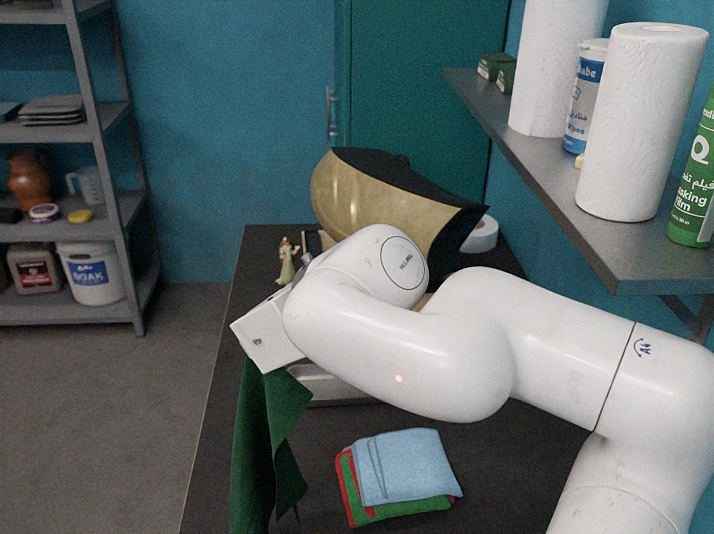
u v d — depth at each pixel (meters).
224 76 2.577
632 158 0.708
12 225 2.467
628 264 0.662
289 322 0.424
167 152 2.733
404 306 0.443
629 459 0.380
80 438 2.182
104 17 2.423
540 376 0.379
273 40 2.515
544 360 0.377
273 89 2.621
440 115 1.760
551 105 1.004
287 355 0.531
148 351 2.616
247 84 2.602
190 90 2.597
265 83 2.605
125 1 2.399
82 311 2.662
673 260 0.672
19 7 2.054
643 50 0.654
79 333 2.717
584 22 0.936
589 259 0.702
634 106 0.682
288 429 0.632
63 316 2.627
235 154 2.761
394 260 0.438
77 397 2.363
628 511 0.361
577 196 0.790
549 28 0.950
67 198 2.704
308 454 1.003
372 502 0.898
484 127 1.130
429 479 0.935
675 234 0.705
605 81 0.706
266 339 0.540
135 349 2.626
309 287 0.419
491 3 1.609
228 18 2.459
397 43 1.645
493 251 1.616
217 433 1.039
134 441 2.174
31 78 2.525
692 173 0.669
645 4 0.964
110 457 2.109
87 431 2.211
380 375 0.392
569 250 1.278
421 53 1.664
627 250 0.690
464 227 1.076
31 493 1.974
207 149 2.740
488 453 1.011
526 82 1.012
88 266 2.582
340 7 1.832
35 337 2.686
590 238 0.714
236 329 0.565
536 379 0.381
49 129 2.248
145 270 2.972
